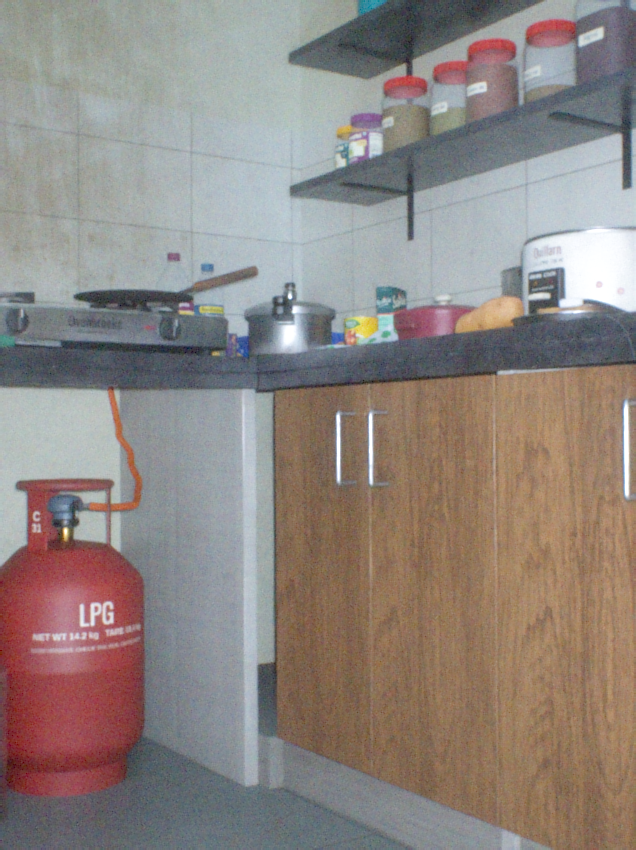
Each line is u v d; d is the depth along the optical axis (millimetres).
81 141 2610
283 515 2120
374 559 1885
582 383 1505
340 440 1911
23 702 2096
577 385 1512
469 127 2073
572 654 1519
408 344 1773
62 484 2154
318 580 2023
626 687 1443
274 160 2915
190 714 2357
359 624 1920
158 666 2481
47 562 2137
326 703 2002
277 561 2137
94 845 1862
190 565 2357
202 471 2314
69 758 2100
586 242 1750
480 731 1670
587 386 1498
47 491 2318
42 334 2041
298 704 2077
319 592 2020
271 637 2890
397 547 1834
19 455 2515
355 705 1930
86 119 2617
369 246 2714
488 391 1656
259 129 2890
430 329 2172
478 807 1673
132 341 2143
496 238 2349
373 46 2481
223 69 2831
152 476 2506
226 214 2830
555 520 1545
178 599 2402
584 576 1502
